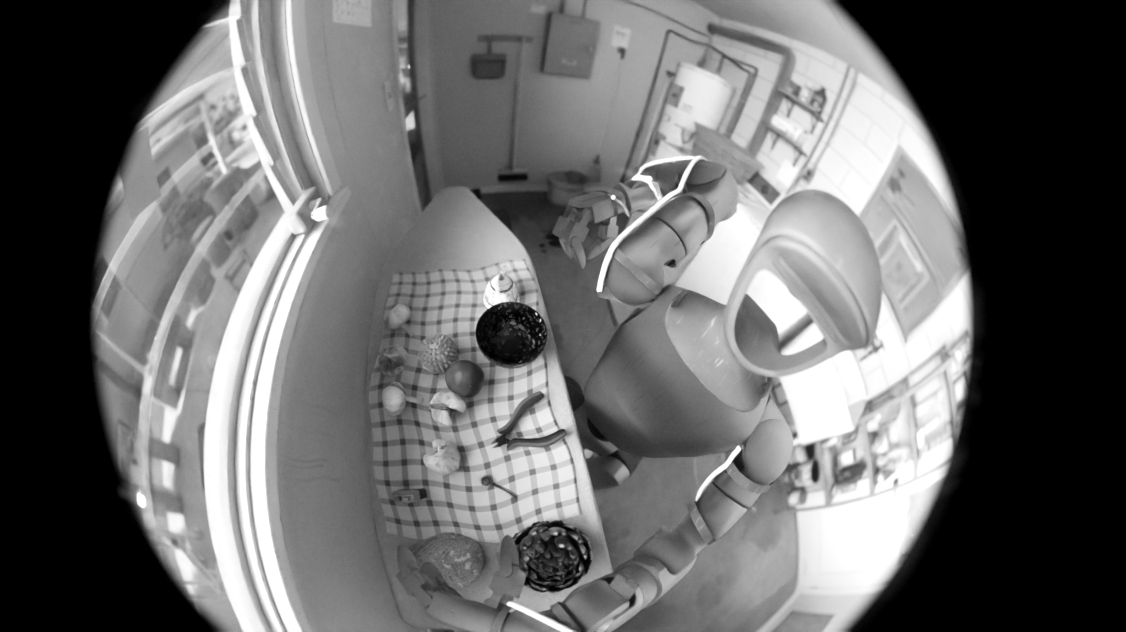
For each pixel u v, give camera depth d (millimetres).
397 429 378
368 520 333
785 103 694
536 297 548
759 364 152
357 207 488
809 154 723
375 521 288
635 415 285
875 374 491
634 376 267
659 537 215
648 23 906
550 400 436
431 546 271
